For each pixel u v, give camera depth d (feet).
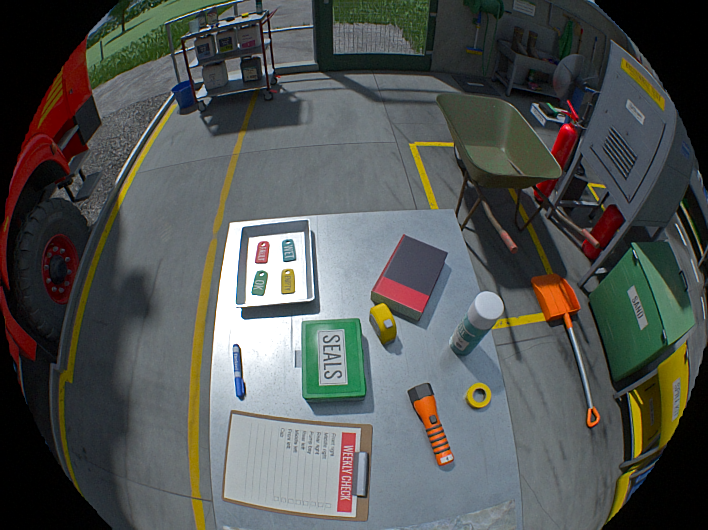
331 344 2.370
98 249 6.345
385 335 2.449
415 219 3.284
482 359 2.483
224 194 7.220
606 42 8.240
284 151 8.084
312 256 3.020
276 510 1.802
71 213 6.131
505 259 6.280
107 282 5.837
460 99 6.476
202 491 3.791
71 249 6.415
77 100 5.227
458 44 10.284
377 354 2.518
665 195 3.533
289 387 2.357
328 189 7.268
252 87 9.177
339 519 1.787
